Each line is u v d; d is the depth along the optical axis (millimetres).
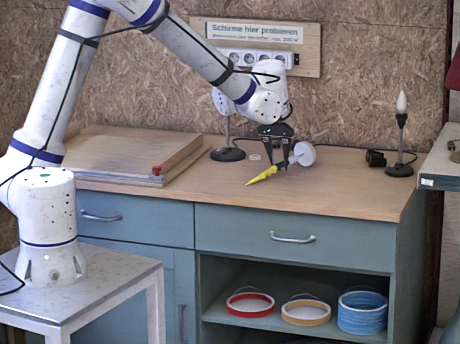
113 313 3678
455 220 3751
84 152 3793
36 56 4198
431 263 3922
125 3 2915
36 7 4136
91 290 2912
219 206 3422
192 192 3418
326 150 3835
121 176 3516
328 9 3772
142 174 3554
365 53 3776
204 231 3465
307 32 3802
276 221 3373
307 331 3487
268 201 3340
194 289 3539
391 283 3331
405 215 3380
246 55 3872
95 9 3018
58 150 3064
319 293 3757
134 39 4043
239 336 4016
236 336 3981
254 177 3554
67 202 2903
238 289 3796
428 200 3841
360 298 3578
